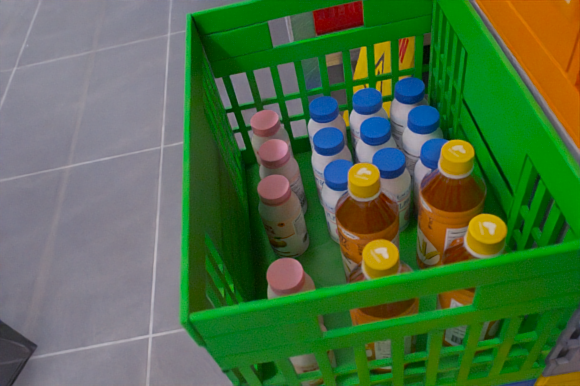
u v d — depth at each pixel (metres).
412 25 0.633
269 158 0.621
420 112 0.626
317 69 0.788
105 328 1.166
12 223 1.428
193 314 0.343
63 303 1.229
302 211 0.635
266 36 0.621
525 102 0.417
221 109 0.688
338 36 0.633
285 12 0.599
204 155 0.507
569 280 0.360
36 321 1.210
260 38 0.622
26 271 1.311
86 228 1.368
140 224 1.345
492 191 0.542
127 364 1.101
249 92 1.612
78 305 1.218
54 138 1.635
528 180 0.443
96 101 1.722
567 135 0.384
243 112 1.556
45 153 1.595
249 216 0.727
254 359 0.404
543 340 0.447
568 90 0.370
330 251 0.667
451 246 0.462
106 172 1.493
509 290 0.361
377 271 0.410
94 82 1.794
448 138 0.673
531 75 0.423
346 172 0.586
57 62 1.919
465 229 0.517
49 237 1.371
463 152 0.467
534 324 0.500
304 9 0.599
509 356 0.473
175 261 1.250
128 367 1.096
